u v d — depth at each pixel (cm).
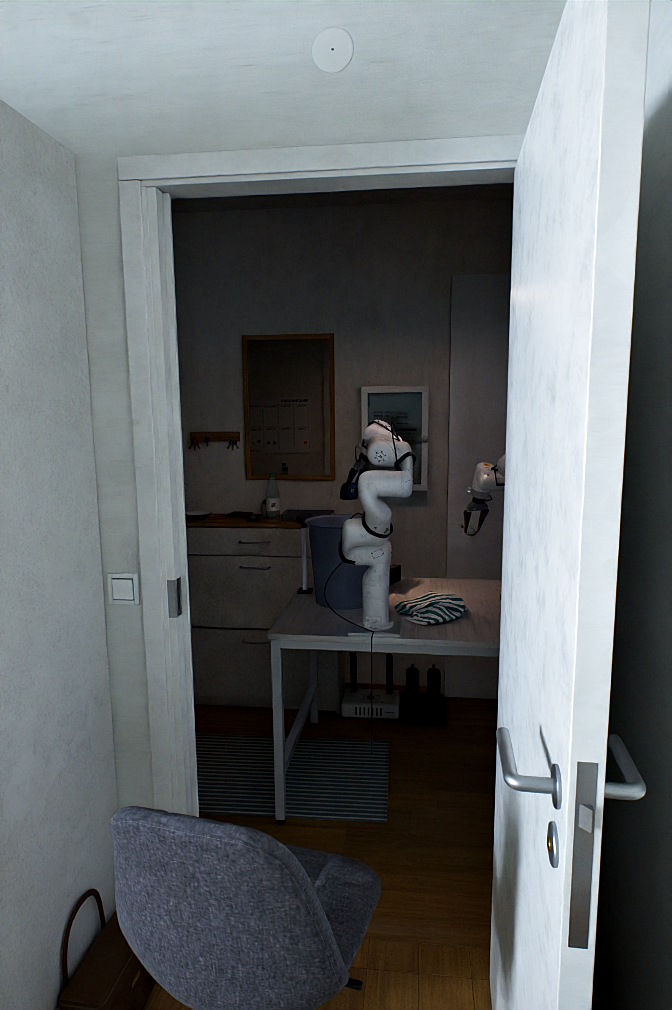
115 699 174.6
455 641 218.9
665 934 108.8
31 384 137.1
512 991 122.9
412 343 317.6
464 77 141.2
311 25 143.2
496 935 156.2
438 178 149.3
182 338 330.7
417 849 225.6
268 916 102.6
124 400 161.5
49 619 144.7
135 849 105.3
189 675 175.5
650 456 118.1
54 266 145.3
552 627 85.7
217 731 308.8
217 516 333.2
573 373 74.5
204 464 339.5
